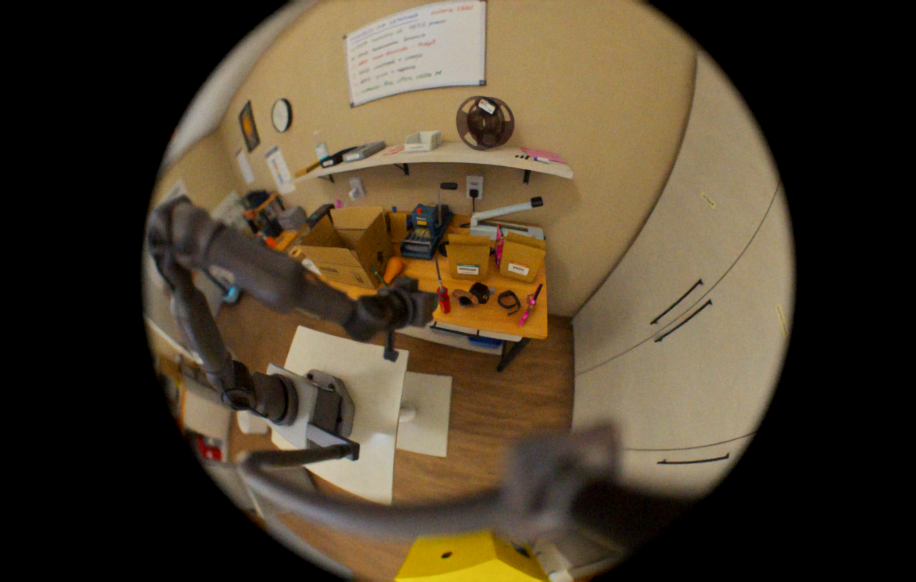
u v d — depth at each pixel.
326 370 0.433
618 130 0.431
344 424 0.310
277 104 0.367
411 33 0.258
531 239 0.567
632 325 0.675
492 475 0.759
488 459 0.844
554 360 1.292
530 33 0.231
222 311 1.284
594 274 1.076
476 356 1.340
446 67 0.398
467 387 1.190
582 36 0.170
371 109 0.552
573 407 1.035
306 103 0.453
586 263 1.025
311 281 0.155
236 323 1.238
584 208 0.765
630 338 0.666
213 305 1.132
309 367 0.428
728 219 0.149
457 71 0.411
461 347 1.241
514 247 0.561
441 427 0.988
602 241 0.872
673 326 0.406
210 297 1.066
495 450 0.887
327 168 0.597
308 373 0.371
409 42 0.295
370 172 0.833
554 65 0.321
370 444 0.315
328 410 0.284
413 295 0.285
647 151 0.430
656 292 0.544
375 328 0.196
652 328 0.529
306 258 0.741
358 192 0.909
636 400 0.473
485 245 0.587
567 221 0.850
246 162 0.670
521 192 0.797
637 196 0.607
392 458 0.299
